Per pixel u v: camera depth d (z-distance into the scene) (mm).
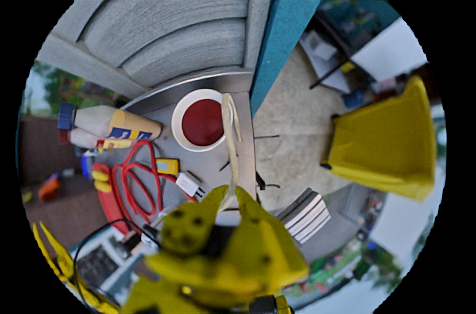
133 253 123
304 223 135
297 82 1004
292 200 1058
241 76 125
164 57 106
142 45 62
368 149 360
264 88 216
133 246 141
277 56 107
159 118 187
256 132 1061
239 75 122
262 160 1067
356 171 451
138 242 170
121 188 206
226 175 182
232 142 94
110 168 199
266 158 1064
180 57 118
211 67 174
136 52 73
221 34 88
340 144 714
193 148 134
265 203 1078
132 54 67
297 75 998
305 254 1060
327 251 1017
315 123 1011
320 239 1034
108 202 220
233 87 156
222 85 147
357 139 502
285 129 1041
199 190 186
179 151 186
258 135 1061
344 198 991
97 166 216
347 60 289
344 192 991
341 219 995
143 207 200
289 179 1054
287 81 1014
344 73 896
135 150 194
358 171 422
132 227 213
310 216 134
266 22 56
